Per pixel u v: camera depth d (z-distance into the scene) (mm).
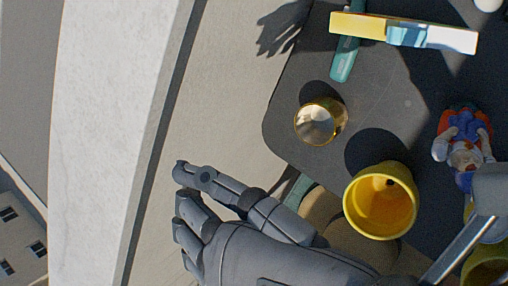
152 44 326
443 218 536
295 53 585
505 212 123
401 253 845
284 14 536
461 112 419
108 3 341
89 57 378
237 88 547
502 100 447
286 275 181
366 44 524
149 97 348
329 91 575
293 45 638
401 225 496
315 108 589
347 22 348
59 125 449
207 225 213
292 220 201
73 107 420
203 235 212
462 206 516
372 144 564
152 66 334
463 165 322
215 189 228
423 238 562
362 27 339
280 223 199
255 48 521
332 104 532
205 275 213
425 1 463
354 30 346
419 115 514
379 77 529
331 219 898
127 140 383
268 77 625
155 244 621
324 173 622
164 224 605
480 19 433
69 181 476
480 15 431
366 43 523
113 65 361
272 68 617
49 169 499
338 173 609
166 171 505
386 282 162
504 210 123
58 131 454
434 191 533
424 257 821
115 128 388
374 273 176
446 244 544
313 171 632
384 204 555
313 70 579
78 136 432
